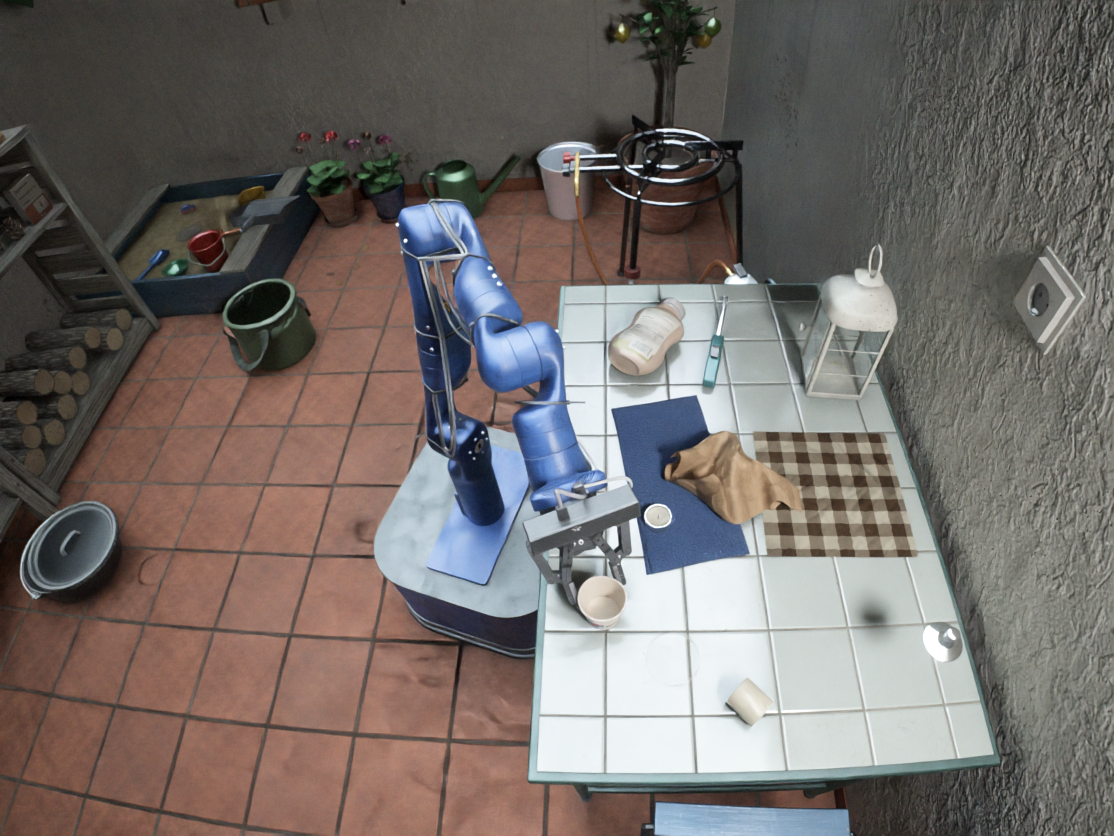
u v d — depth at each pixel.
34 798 1.256
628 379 1.045
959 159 0.772
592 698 0.726
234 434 1.972
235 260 2.237
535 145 2.621
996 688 0.700
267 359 2.094
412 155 2.662
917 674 0.715
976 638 0.755
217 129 2.524
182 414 2.043
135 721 1.389
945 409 0.849
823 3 1.228
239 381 2.128
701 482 0.853
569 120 2.523
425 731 1.377
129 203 2.592
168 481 1.863
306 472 1.860
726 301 1.132
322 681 1.456
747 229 2.131
